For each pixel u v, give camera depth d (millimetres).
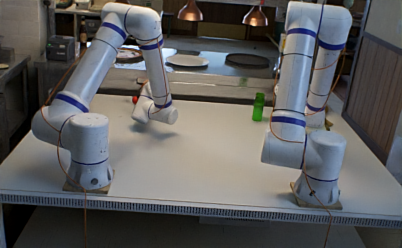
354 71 4838
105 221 2498
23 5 3059
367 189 2104
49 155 2150
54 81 3075
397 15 3994
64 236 2344
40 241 2290
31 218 2465
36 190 1851
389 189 2122
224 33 8917
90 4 5237
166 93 2314
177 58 3375
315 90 2211
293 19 1969
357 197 2025
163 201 1861
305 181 1918
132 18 2023
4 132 2797
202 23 8824
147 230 2454
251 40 9025
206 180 2052
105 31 2031
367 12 4595
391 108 3992
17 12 3076
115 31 2040
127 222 2507
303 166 1877
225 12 8756
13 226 2762
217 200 1899
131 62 3177
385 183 2176
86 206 1842
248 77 3079
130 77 3063
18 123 3080
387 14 4183
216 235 2465
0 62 2897
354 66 4833
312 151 1844
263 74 3179
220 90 3118
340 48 2026
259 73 3195
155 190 1932
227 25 8856
